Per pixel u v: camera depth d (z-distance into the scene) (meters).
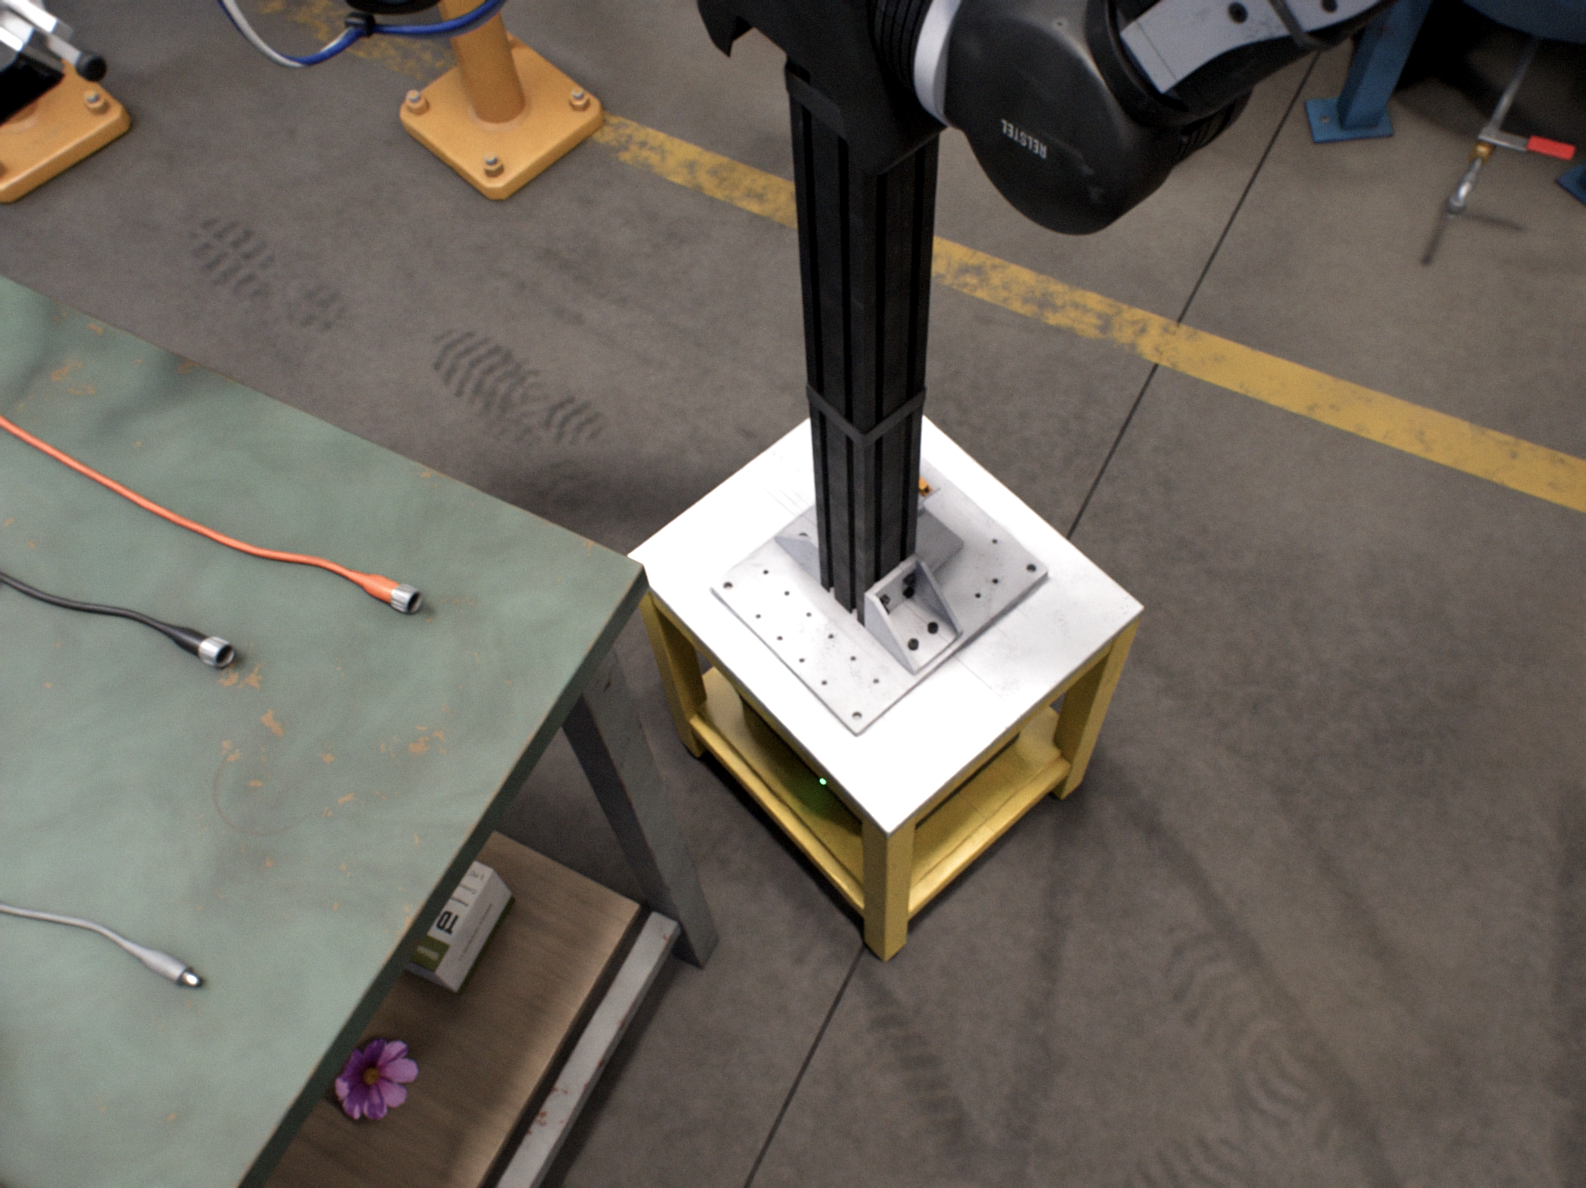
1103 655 1.341
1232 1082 1.580
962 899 1.679
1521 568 1.846
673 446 1.982
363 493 0.944
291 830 0.841
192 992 0.802
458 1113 1.386
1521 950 1.634
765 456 1.407
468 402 2.028
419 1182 1.361
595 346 2.065
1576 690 1.770
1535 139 1.869
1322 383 1.985
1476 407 1.957
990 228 2.133
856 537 1.174
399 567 0.918
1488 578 1.842
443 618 0.900
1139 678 1.797
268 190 2.216
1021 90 0.626
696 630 1.323
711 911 1.684
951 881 1.689
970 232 2.132
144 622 0.901
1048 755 1.597
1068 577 1.333
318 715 0.873
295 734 0.868
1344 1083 1.577
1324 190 2.136
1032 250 2.112
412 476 0.948
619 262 2.132
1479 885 1.668
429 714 0.870
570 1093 1.407
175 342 2.092
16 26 0.690
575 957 1.447
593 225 2.166
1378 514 1.889
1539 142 1.866
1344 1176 1.537
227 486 0.950
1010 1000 1.626
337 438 0.964
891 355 0.977
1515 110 2.183
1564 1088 1.570
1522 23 1.847
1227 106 0.614
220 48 2.350
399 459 0.955
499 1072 1.401
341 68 2.325
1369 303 2.042
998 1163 1.551
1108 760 1.750
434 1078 1.401
